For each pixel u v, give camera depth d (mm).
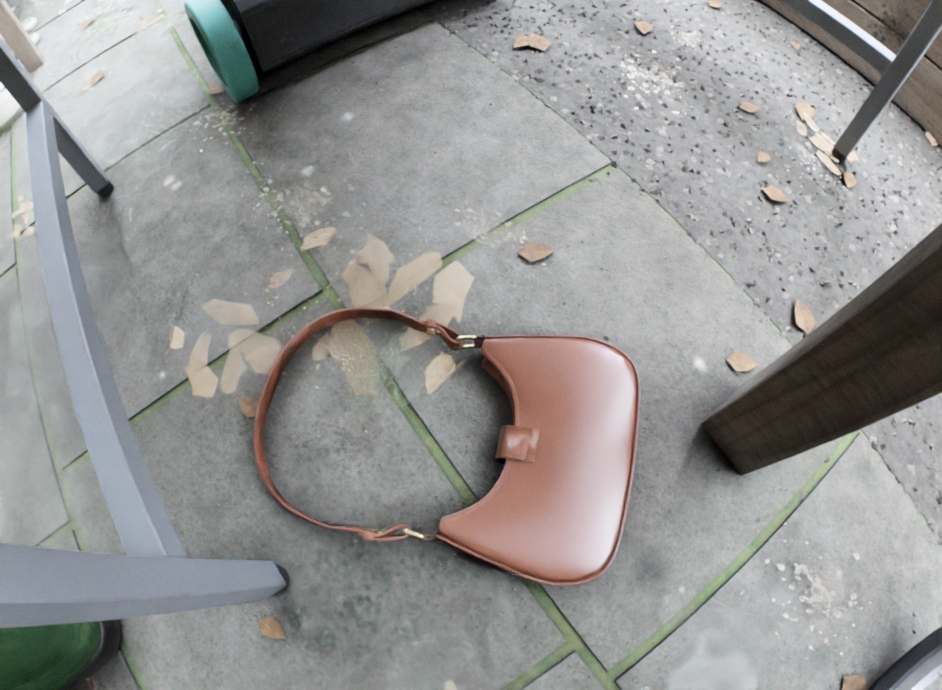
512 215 656
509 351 528
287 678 442
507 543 452
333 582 483
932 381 245
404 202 667
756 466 480
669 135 725
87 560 211
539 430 497
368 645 458
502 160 695
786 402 390
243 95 717
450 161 696
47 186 431
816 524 488
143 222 671
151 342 592
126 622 455
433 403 558
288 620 466
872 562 470
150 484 332
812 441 382
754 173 698
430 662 452
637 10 879
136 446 346
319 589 479
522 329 592
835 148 701
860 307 277
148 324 602
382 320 599
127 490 308
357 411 555
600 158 697
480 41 823
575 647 459
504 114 735
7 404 557
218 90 785
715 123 740
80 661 387
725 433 503
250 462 532
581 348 526
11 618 152
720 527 498
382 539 472
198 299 615
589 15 864
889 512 492
